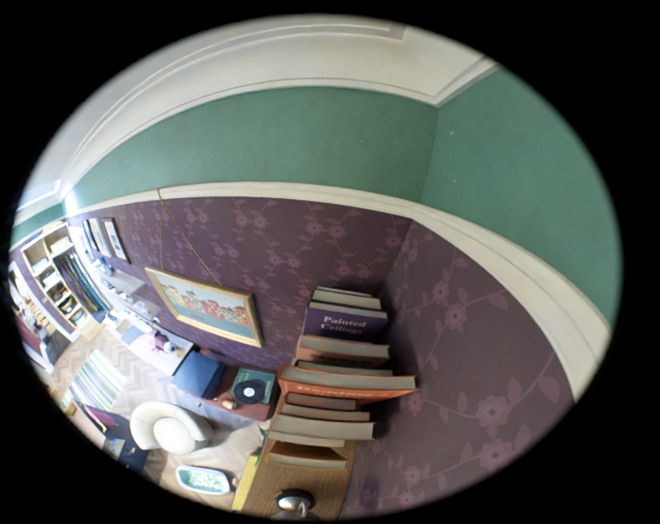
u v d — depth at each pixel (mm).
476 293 140
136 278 773
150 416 537
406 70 93
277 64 115
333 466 87
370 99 192
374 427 194
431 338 196
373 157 286
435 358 168
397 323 323
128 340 951
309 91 194
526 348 55
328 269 482
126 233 536
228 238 468
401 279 365
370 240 408
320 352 255
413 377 175
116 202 411
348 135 262
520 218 84
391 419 171
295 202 377
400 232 380
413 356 220
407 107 187
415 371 195
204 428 697
